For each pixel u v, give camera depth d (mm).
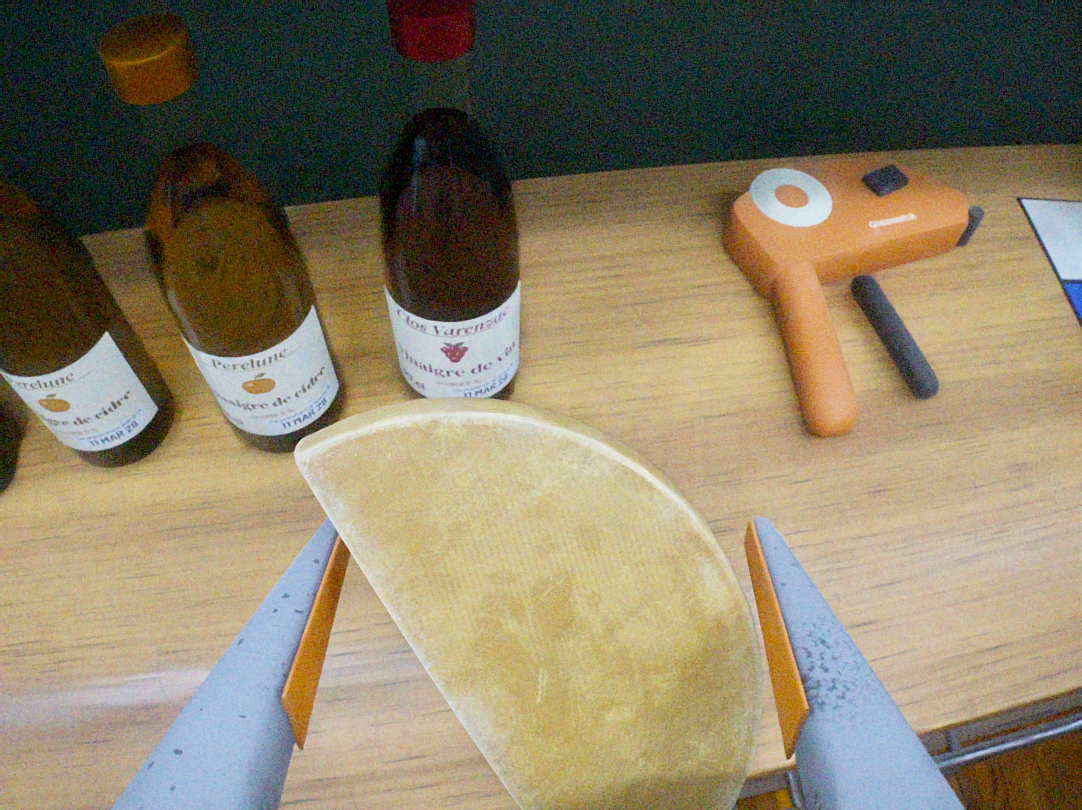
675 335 508
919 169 603
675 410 478
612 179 583
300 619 158
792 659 148
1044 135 619
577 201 570
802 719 140
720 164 596
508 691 171
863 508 446
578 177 583
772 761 373
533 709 172
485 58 487
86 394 380
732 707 177
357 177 550
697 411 478
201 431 462
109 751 365
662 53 505
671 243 550
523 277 530
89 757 363
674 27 489
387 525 165
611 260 540
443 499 166
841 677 142
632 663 173
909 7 498
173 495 440
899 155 611
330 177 545
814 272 500
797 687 142
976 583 422
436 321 378
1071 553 432
